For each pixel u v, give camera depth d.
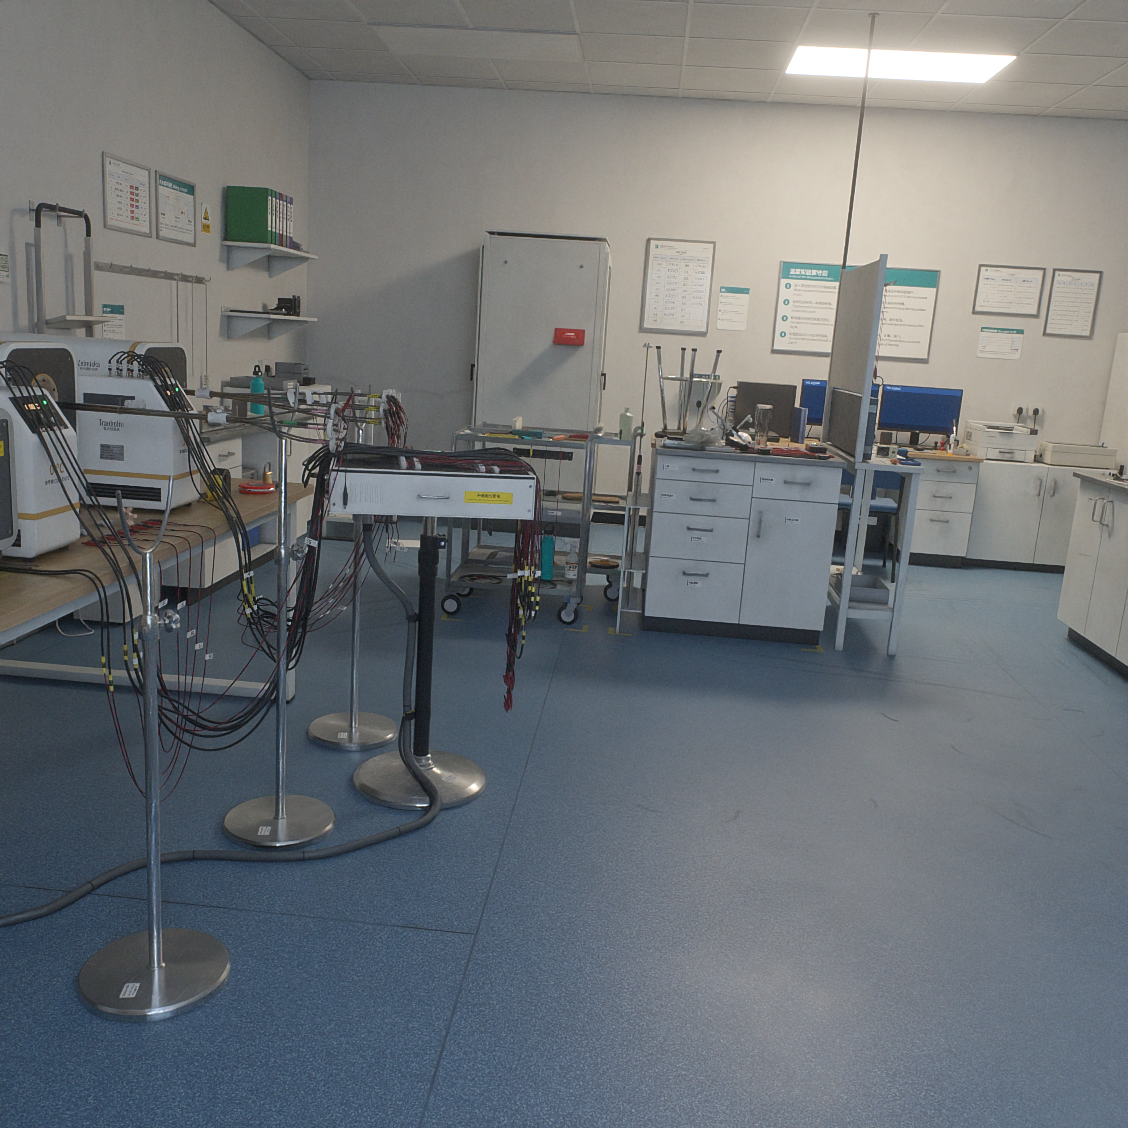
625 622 5.106
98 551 2.444
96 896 2.429
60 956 2.196
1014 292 7.248
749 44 5.816
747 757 3.516
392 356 7.699
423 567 2.986
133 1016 1.998
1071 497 6.924
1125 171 7.039
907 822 3.102
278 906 2.438
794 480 4.708
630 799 3.133
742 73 6.436
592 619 5.120
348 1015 2.070
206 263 5.909
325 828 2.771
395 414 3.133
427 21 5.785
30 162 4.194
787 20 5.351
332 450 2.556
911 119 7.081
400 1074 1.916
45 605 2.032
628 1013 2.134
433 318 7.617
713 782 3.295
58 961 2.179
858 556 5.700
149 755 2.029
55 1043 1.937
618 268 7.439
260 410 5.741
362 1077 1.902
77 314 4.626
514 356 6.965
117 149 4.851
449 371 7.687
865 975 2.319
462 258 7.513
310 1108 1.819
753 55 6.027
